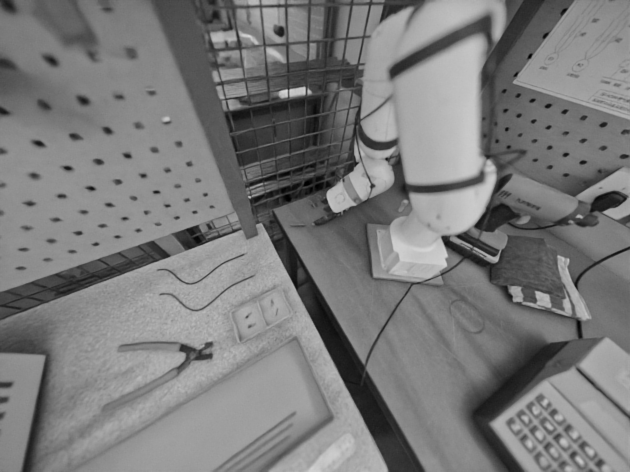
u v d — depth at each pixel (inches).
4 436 11.67
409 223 16.87
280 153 59.83
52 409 13.89
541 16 18.03
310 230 22.96
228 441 13.04
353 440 13.27
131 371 15.28
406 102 8.40
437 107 7.75
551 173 21.00
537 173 21.91
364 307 17.83
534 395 12.45
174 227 17.19
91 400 14.22
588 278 20.06
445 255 17.25
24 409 12.93
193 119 11.96
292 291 19.36
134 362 15.63
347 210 25.01
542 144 20.81
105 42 8.39
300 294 50.57
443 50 6.82
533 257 18.64
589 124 17.89
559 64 18.10
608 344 13.06
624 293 19.18
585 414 11.72
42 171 10.45
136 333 16.86
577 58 17.20
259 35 74.02
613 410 11.32
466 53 6.75
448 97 7.44
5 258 12.68
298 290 51.19
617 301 18.69
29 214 11.57
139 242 16.62
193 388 14.75
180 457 12.57
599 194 17.98
